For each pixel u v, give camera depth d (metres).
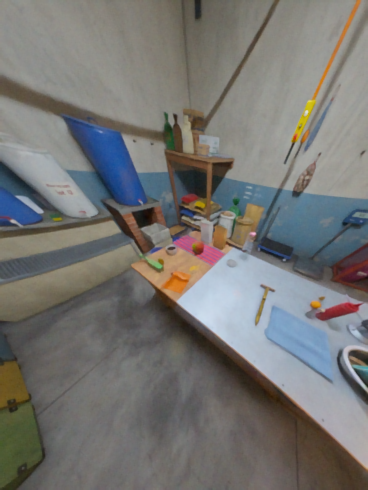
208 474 0.812
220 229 0.983
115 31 1.453
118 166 1.421
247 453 0.864
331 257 2.224
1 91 1.182
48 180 1.167
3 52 1.162
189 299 0.689
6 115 1.211
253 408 0.985
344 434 0.420
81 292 1.534
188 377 1.067
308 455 0.897
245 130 1.901
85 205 1.374
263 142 1.856
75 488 0.791
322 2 1.331
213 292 0.737
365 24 1.282
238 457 0.852
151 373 1.069
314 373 0.506
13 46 1.177
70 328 1.277
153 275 0.793
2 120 1.208
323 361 0.524
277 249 2.345
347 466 0.904
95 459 0.832
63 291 1.403
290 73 1.514
